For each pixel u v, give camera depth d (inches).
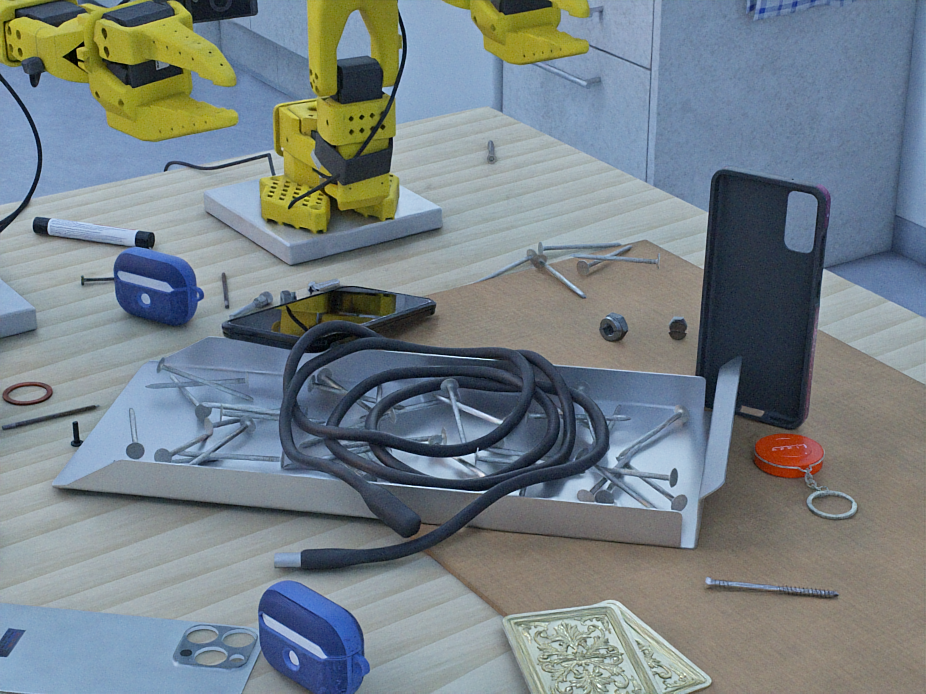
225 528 43.99
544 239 59.37
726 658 39.15
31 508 44.78
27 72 42.38
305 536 43.69
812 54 135.65
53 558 42.83
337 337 49.52
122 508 44.79
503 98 145.17
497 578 41.83
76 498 45.20
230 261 57.80
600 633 39.74
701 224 60.48
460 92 148.78
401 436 47.50
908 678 38.55
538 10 46.19
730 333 48.32
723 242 47.63
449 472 45.89
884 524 43.88
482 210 61.52
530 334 52.88
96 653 39.44
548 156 65.98
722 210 47.37
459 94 148.97
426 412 48.64
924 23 139.25
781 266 47.00
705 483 42.76
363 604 41.20
